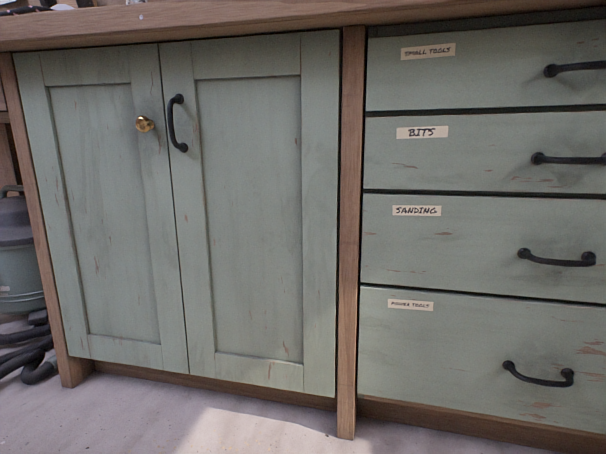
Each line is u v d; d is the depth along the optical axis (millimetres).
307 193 746
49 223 929
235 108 749
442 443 852
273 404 977
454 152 662
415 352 771
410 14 598
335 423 912
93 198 888
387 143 686
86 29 692
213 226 826
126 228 886
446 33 621
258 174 771
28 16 715
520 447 840
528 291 687
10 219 1268
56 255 949
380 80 663
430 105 653
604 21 568
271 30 680
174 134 745
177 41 756
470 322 727
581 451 815
